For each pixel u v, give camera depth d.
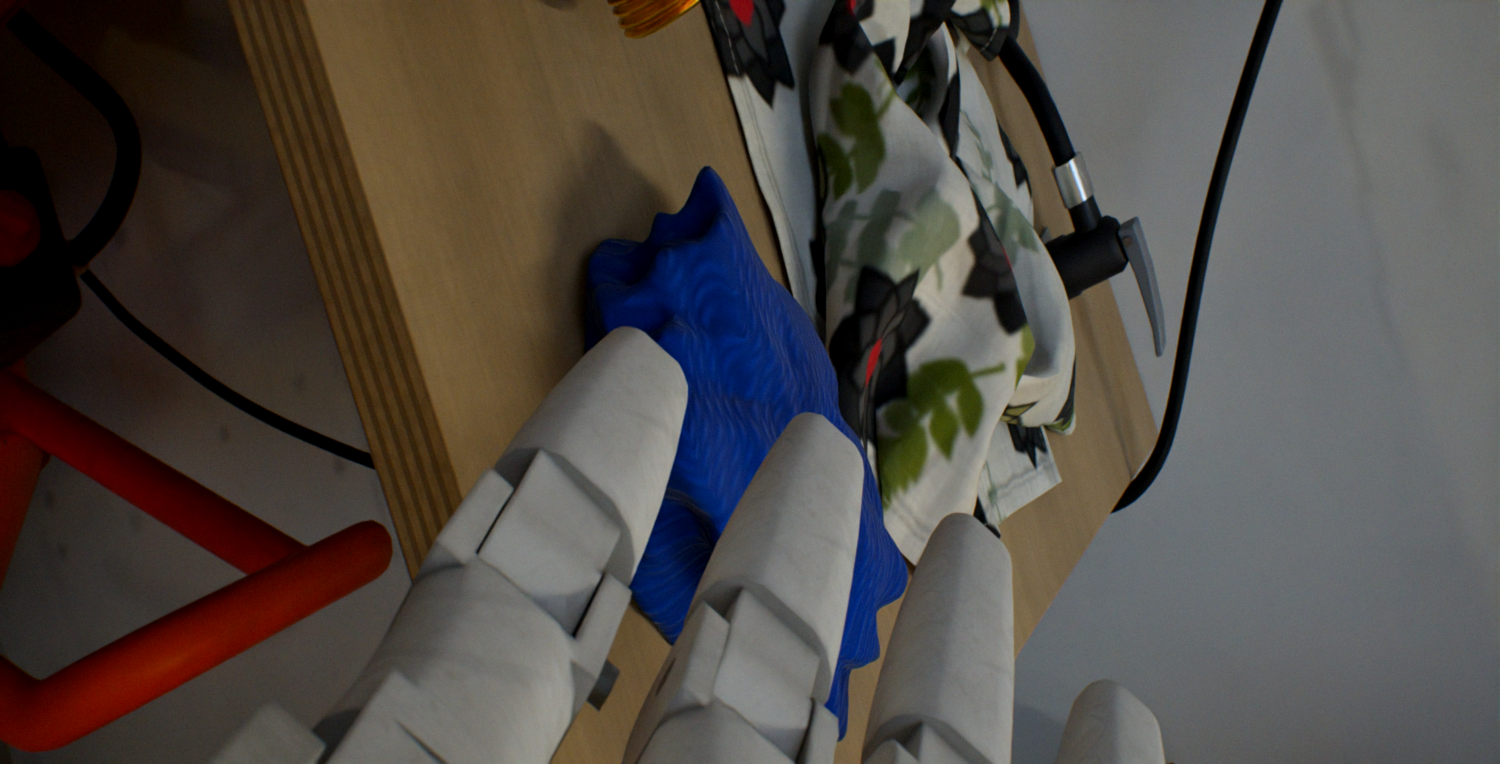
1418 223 0.592
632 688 0.267
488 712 0.086
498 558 0.103
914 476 0.372
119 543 1.009
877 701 0.133
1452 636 0.609
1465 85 0.576
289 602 0.563
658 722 0.106
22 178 0.640
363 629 0.910
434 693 0.084
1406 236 0.595
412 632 0.090
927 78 0.446
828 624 0.123
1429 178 0.587
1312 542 0.630
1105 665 0.683
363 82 0.249
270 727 0.070
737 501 0.266
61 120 0.973
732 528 0.129
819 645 0.121
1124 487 0.582
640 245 0.291
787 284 0.369
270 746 0.069
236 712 0.978
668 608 0.274
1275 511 0.636
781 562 0.124
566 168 0.296
